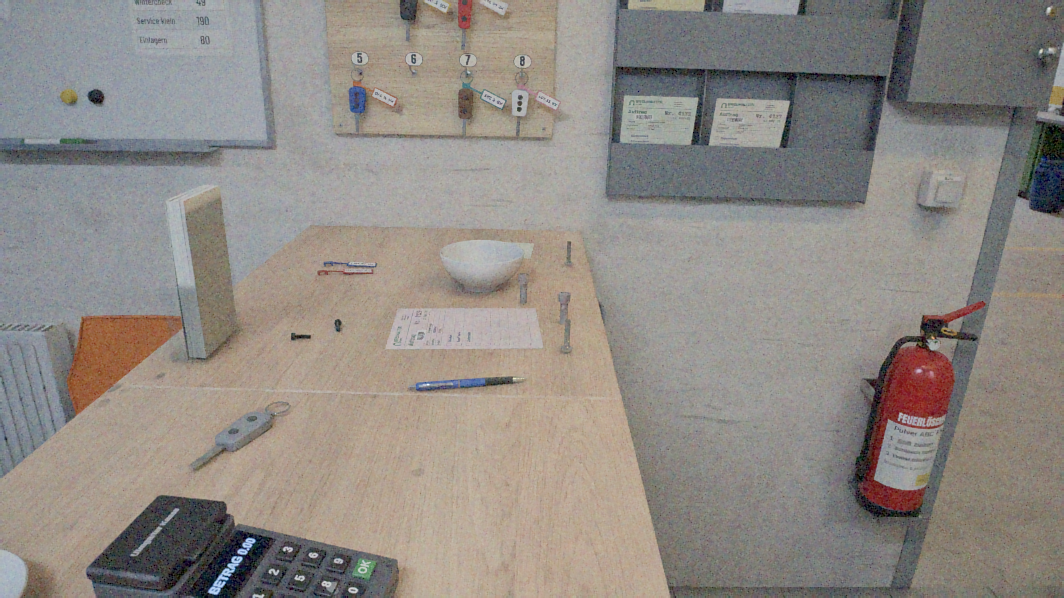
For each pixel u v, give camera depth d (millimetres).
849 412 1673
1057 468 2417
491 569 527
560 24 1370
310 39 1381
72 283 1565
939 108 1421
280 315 1005
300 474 637
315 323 979
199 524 474
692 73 1398
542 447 691
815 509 1773
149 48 1374
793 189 1446
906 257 1535
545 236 1453
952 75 1317
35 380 1540
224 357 867
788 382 1645
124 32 1364
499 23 1353
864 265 1542
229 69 1390
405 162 1467
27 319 1596
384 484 626
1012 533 2078
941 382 1461
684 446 1707
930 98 1333
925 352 1492
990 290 1557
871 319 1588
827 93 1409
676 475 1737
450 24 1354
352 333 949
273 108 1428
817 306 1577
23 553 524
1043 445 2564
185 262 809
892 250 1530
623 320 1591
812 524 1789
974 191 1482
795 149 1417
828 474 1735
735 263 1542
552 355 897
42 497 590
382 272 1203
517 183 1482
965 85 1324
